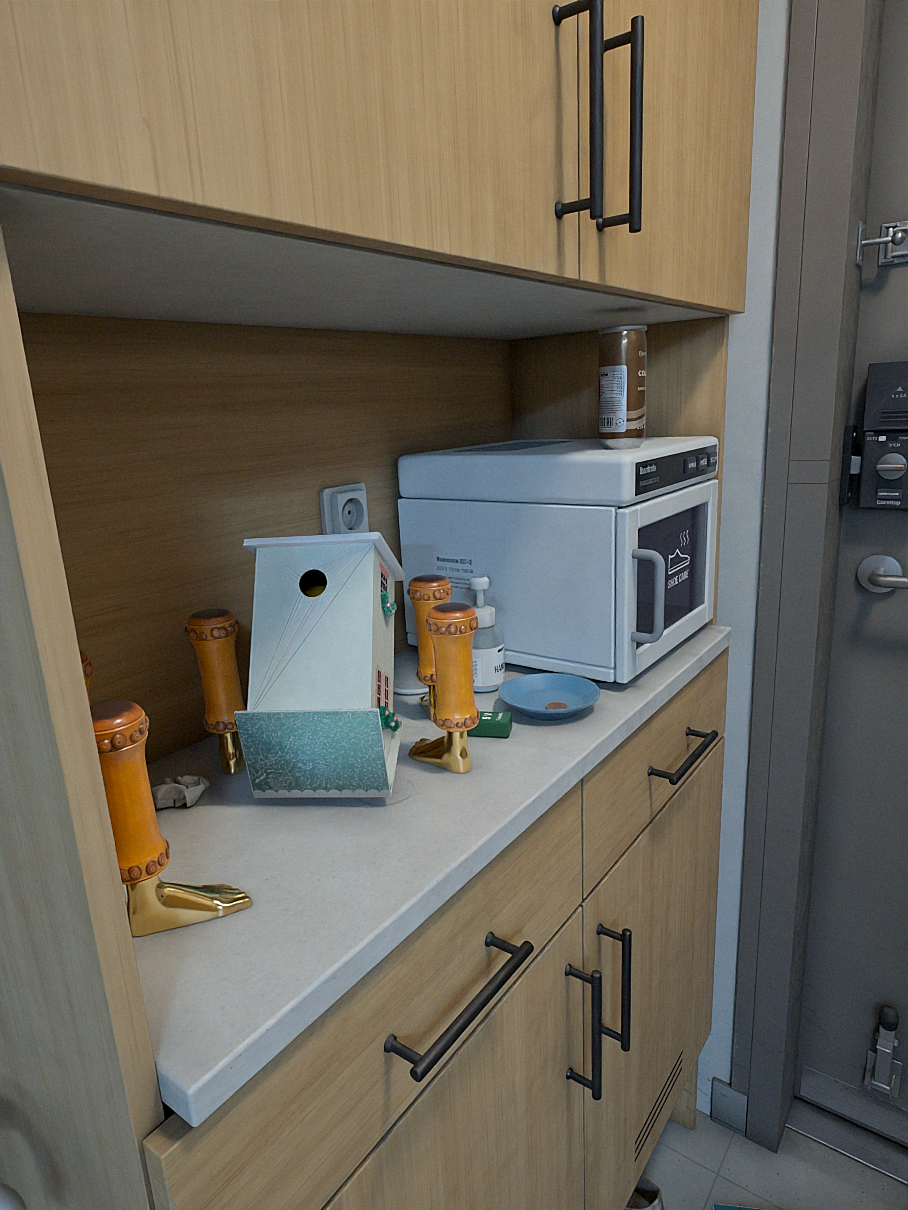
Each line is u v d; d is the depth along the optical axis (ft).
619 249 2.238
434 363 3.428
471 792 2.183
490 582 3.079
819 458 3.280
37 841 1.244
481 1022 2.113
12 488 1.022
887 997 4.057
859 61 2.879
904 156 3.182
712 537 3.411
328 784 2.115
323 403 2.915
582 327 3.422
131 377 2.282
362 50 1.346
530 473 2.849
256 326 2.626
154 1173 1.299
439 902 1.808
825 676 3.767
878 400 3.342
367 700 2.030
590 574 2.796
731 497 3.571
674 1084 3.731
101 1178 1.453
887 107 3.178
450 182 1.582
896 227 3.228
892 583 3.393
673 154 2.472
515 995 2.242
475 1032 2.081
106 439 2.241
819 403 3.230
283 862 1.895
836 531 3.564
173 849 1.980
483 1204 2.228
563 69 1.883
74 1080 1.413
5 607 1.105
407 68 1.442
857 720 3.818
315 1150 1.584
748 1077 4.222
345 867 1.860
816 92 2.982
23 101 0.920
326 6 1.271
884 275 3.320
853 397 3.498
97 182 1.002
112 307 2.029
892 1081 4.084
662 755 3.045
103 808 1.182
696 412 3.423
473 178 1.643
